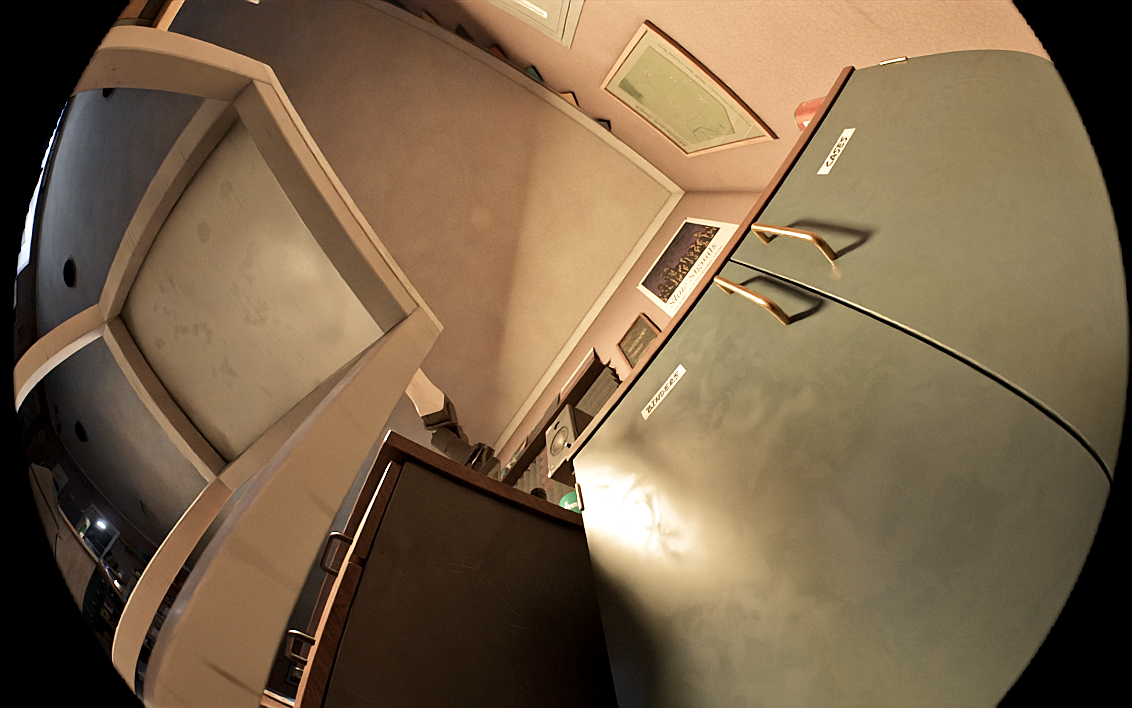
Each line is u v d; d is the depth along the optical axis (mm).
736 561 248
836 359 263
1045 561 56
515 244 2044
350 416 181
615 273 2168
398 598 301
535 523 522
